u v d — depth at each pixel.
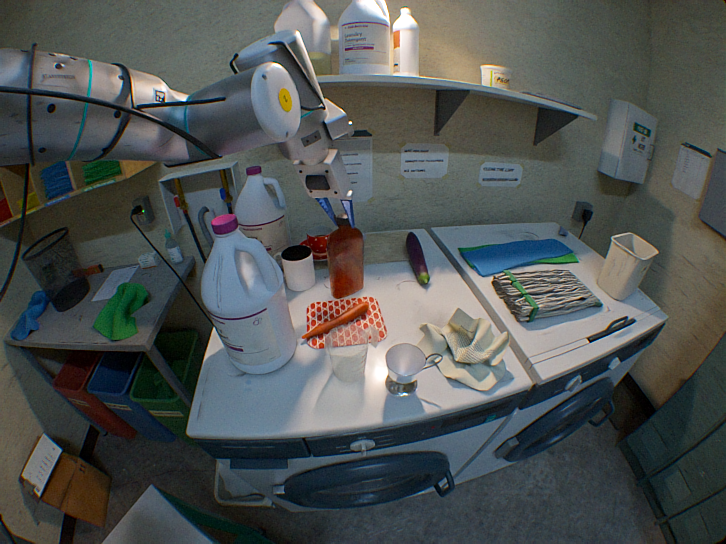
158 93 0.208
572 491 0.863
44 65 0.085
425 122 0.940
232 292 0.404
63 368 0.894
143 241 1.008
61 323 0.697
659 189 0.989
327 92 0.837
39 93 0.084
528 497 0.911
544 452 1.091
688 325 0.834
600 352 0.500
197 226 1.026
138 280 0.940
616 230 1.393
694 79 0.498
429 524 0.893
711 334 0.662
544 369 0.491
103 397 0.864
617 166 0.984
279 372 0.522
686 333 0.843
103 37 0.509
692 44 0.393
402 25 0.630
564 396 0.598
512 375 0.491
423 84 0.664
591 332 0.556
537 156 1.062
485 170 1.076
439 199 1.128
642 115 0.817
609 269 0.655
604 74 0.824
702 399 0.493
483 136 0.991
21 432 0.516
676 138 0.773
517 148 1.033
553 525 0.749
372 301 0.696
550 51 0.781
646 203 1.108
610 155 1.012
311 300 0.706
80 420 0.969
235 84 0.245
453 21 0.721
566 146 1.043
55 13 0.334
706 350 0.683
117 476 0.907
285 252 0.733
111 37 0.523
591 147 1.054
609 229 1.391
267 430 0.417
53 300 0.765
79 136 0.148
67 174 0.593
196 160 0.329
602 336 0.543
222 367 0.524
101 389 0.928
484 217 1.208
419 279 0.739
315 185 0.485
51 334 0.642
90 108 0.143
